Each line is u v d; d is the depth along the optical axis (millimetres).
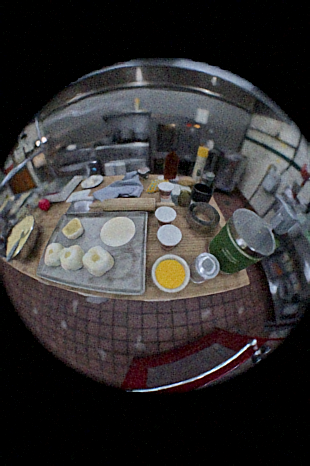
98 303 881
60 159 1353
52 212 470
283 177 1052
